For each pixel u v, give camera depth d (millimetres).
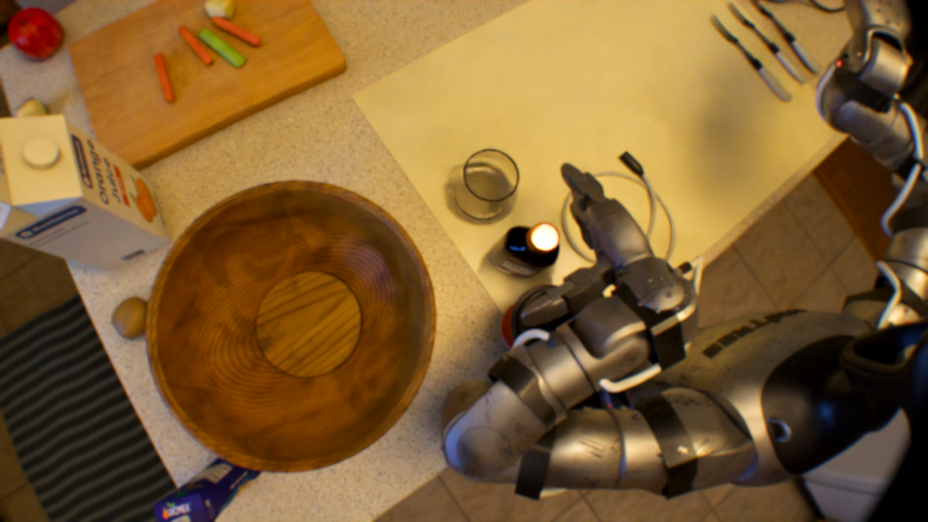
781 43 740
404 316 528
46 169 383
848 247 1654
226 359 516
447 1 705
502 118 656
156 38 630
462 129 647
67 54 639
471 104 659
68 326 1377
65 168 396
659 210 636
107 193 450
